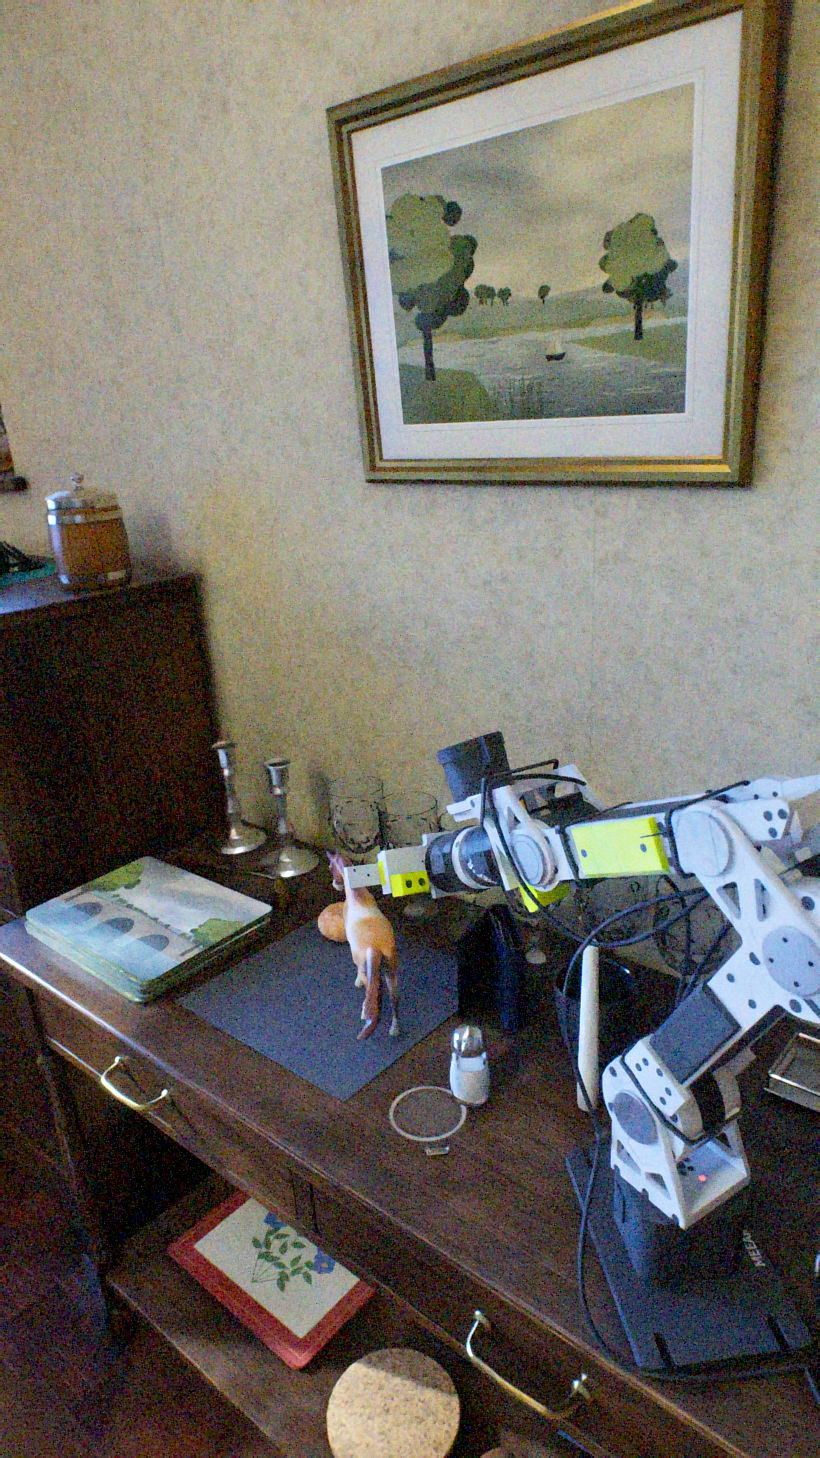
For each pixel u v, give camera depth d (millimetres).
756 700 957
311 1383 1317
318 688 1404
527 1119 902
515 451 1040
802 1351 666
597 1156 724
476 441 1069
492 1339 809
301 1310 1413
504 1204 809
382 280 1071
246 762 1590
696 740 1017
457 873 843
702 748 1015
